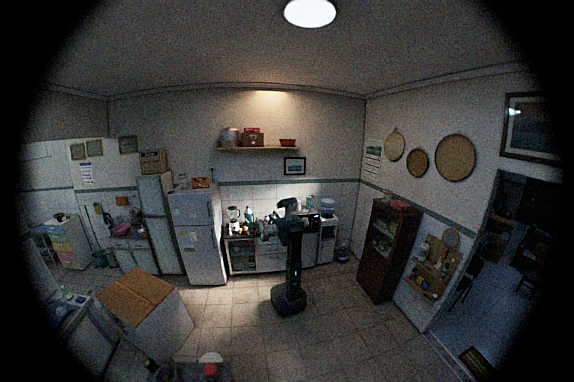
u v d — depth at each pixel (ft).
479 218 3.868
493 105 3.106
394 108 7.270
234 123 8.366
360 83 7.152
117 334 4.554
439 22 2.133
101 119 6.125
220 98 7.843
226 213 9.622
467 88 3.765
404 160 7.083
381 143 8.526
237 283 8.842
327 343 5.697
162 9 2.097
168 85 6.751
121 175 7.642
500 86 2.770
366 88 7.776
